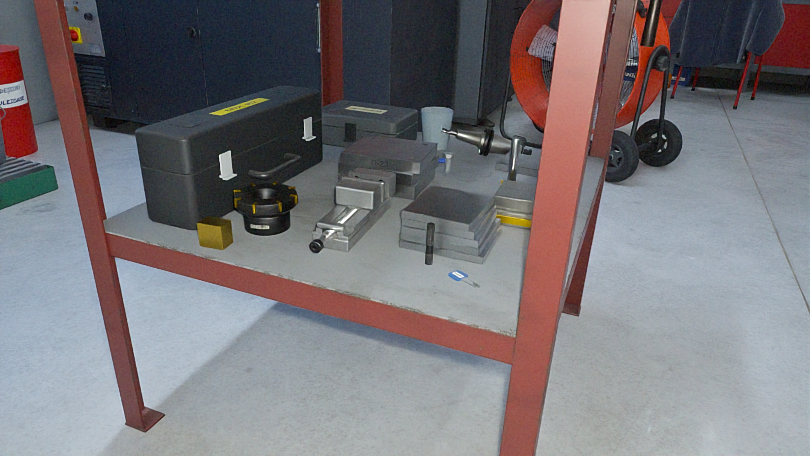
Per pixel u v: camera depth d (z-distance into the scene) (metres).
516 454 0.732
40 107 2.826
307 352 1.273
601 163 1.274
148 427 1.049
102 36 2.520
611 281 1.608
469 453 1.026
